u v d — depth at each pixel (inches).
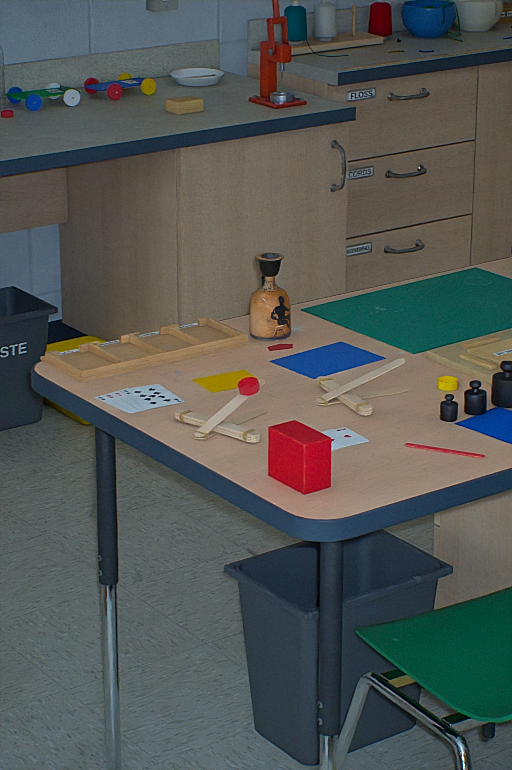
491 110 210.31
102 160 189.90
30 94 185.12
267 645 127.76
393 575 133.39
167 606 150.25
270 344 121.21
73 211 196.56
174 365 117.49
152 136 175.45
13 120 181.54
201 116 183.40
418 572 131.15
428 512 99.52
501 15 222.68
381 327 124.03
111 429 109.68
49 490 171.51
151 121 181.30
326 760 104.93
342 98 197.80
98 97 191.46
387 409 110.55
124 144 173.33
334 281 193.57
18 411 185.01
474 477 101.23
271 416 109.47
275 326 121.51
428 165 207.19
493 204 214.41
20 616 148.63
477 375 115.26
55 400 114.48
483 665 108.28
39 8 192.26
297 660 125.11
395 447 105.13
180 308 183.74
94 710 135.21
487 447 105.16
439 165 208.12
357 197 202.64
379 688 108.04
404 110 203.09
